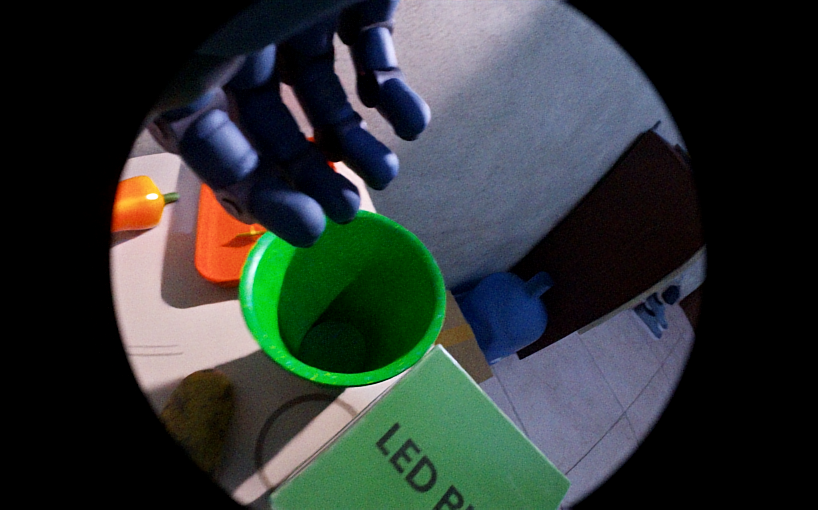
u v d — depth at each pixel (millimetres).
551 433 946
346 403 168
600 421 1034
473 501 60
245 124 57
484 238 762
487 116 405
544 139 502
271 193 54
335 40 247
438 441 68
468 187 538
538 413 985
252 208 54
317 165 66
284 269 125
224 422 120
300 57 56
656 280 633
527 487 66
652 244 633
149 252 182
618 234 714
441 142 416
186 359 151
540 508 62
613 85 437
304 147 65
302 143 64
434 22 265
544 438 926
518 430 76
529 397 1018
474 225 677
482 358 772
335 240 139
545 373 1110
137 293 161
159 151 255
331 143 70
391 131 366
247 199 53
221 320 174
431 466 64
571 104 446
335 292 171
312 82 61
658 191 600
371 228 137
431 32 274
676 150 579
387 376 88
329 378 82
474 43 301
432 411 73
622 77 425
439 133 400
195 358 154
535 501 63
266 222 56
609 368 1237
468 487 62
